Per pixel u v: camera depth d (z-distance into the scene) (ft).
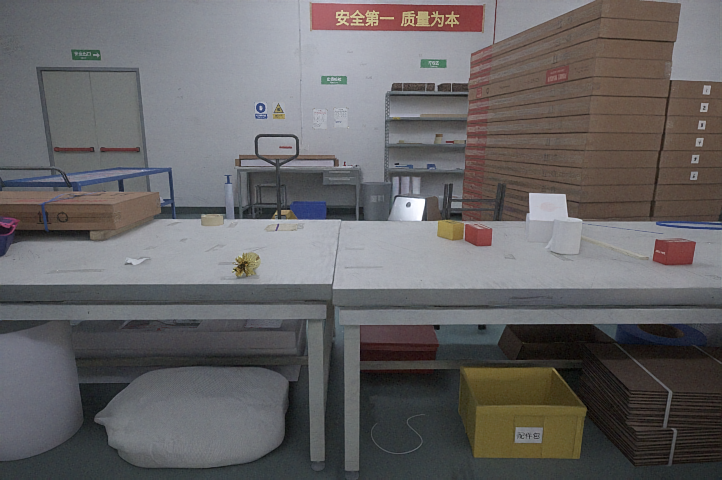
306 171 21.070
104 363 6.805
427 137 22.969
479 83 14.942
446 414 6.407
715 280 4.832
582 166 10.167
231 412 5.401
